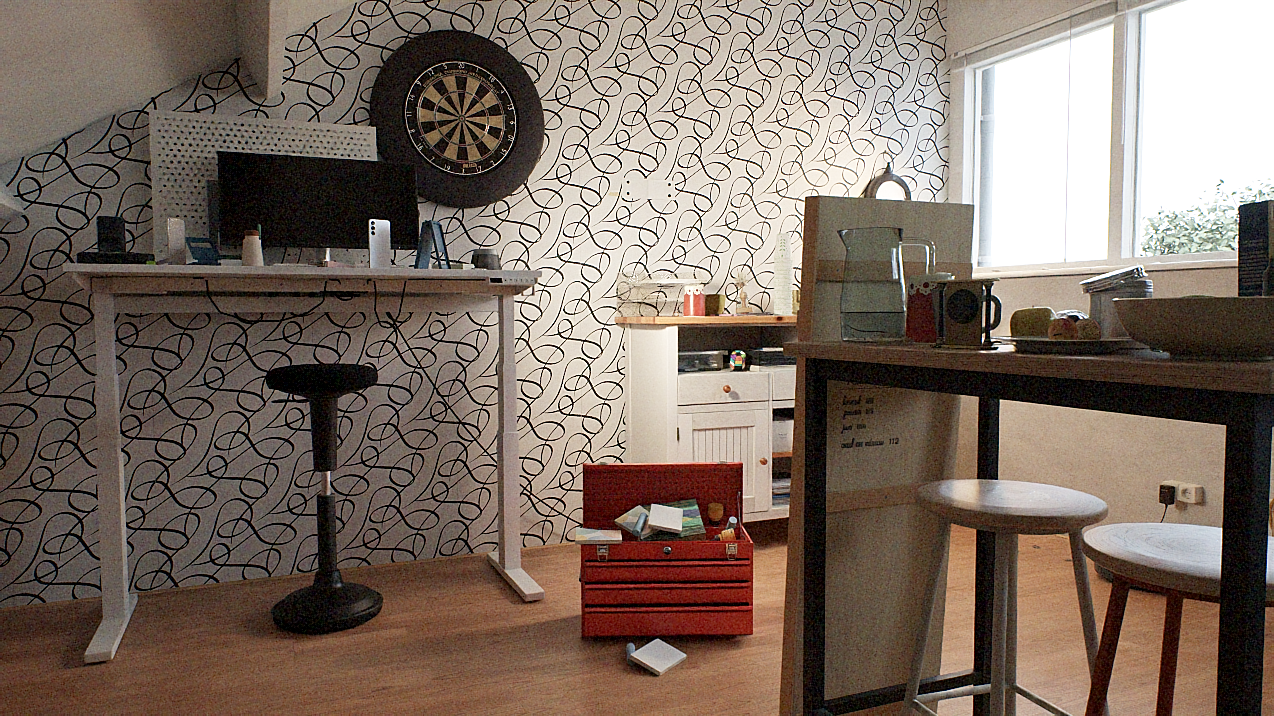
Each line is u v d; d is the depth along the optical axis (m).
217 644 2.556
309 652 2.492
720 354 3.683
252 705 2.157
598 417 3.676
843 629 1.781
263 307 2.945
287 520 3.206
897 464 1.782
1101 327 1.282
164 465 3.036
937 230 1.746
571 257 3.591
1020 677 2.300
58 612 2.837
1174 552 1.170
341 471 3.273
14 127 2.529
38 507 2.894
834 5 4.039
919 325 1.490
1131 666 2.368
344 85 3.207
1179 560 1.129
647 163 3.705
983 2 4.084
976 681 1.799
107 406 2.639
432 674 2.337
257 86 3.092
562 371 3.601
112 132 2.923
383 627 2.688
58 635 2.634
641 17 3.660
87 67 2.393
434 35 3.286
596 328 3.651
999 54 4.005
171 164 2.944
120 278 2.607
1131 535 1.257
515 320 3.511
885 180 4.142
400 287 2.933
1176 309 0.966
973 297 1.292
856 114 4.119
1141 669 2.348
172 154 2.943
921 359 1.290
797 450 1.716
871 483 1.761
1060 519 1.395
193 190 2.974
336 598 2.706
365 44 3.228
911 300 1.506
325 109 3.185
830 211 1.639
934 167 4.322
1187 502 3.223
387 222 2.826
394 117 3.239
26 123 2.551
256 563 3.171
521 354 3.528
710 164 3.825
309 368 2.624
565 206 3.570
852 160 4.124
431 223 2.776
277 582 3.144
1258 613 0.905
